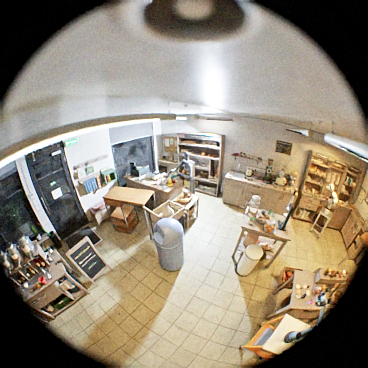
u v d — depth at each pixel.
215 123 3.757
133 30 0.104
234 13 0.075
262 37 0.101
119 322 1.161
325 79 0.119
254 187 3.279
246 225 1.937
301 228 2.652
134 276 2.011
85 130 0.611
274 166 3.263
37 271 0.922
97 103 0.665
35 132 0.812
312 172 2.445
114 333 0.953
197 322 1.263
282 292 1.250
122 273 2.036
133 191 2.833
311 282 0.867
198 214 3.635
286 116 1.192
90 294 1.492
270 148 3.150
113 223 2.967
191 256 2.452
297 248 2.146
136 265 2.235
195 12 0.079
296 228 2.701
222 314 1.339
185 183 4.861
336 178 2.073
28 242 0.914
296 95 0.354
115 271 2.052
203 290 1.781
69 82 0.229
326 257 1.570
